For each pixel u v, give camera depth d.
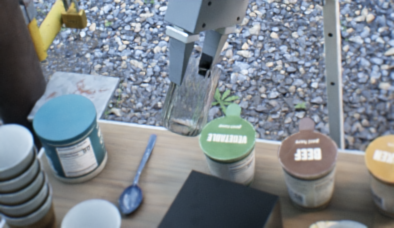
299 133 1.311
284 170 1.272
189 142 1.470
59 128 1.379
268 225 1.199
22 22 1.571
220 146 1.313
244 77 2.665
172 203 1.239
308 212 1.313
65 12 1.784
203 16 1.061
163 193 1.386
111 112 2.632
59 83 1.691
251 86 2.634
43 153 1.501
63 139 1.358
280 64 2.689
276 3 2.953
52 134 1.370
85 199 1.400
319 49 2.722
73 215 1.246
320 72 2.628
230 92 2.624
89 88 1.666
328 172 1.253
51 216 1.293
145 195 1.388
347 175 1.361
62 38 2.969
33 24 1.689
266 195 1.226
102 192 1.407
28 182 1.217
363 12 2.829
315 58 2.691
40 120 1.401
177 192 1.384
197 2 1.048
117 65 2.811
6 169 1.176
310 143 1.291
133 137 1.500
